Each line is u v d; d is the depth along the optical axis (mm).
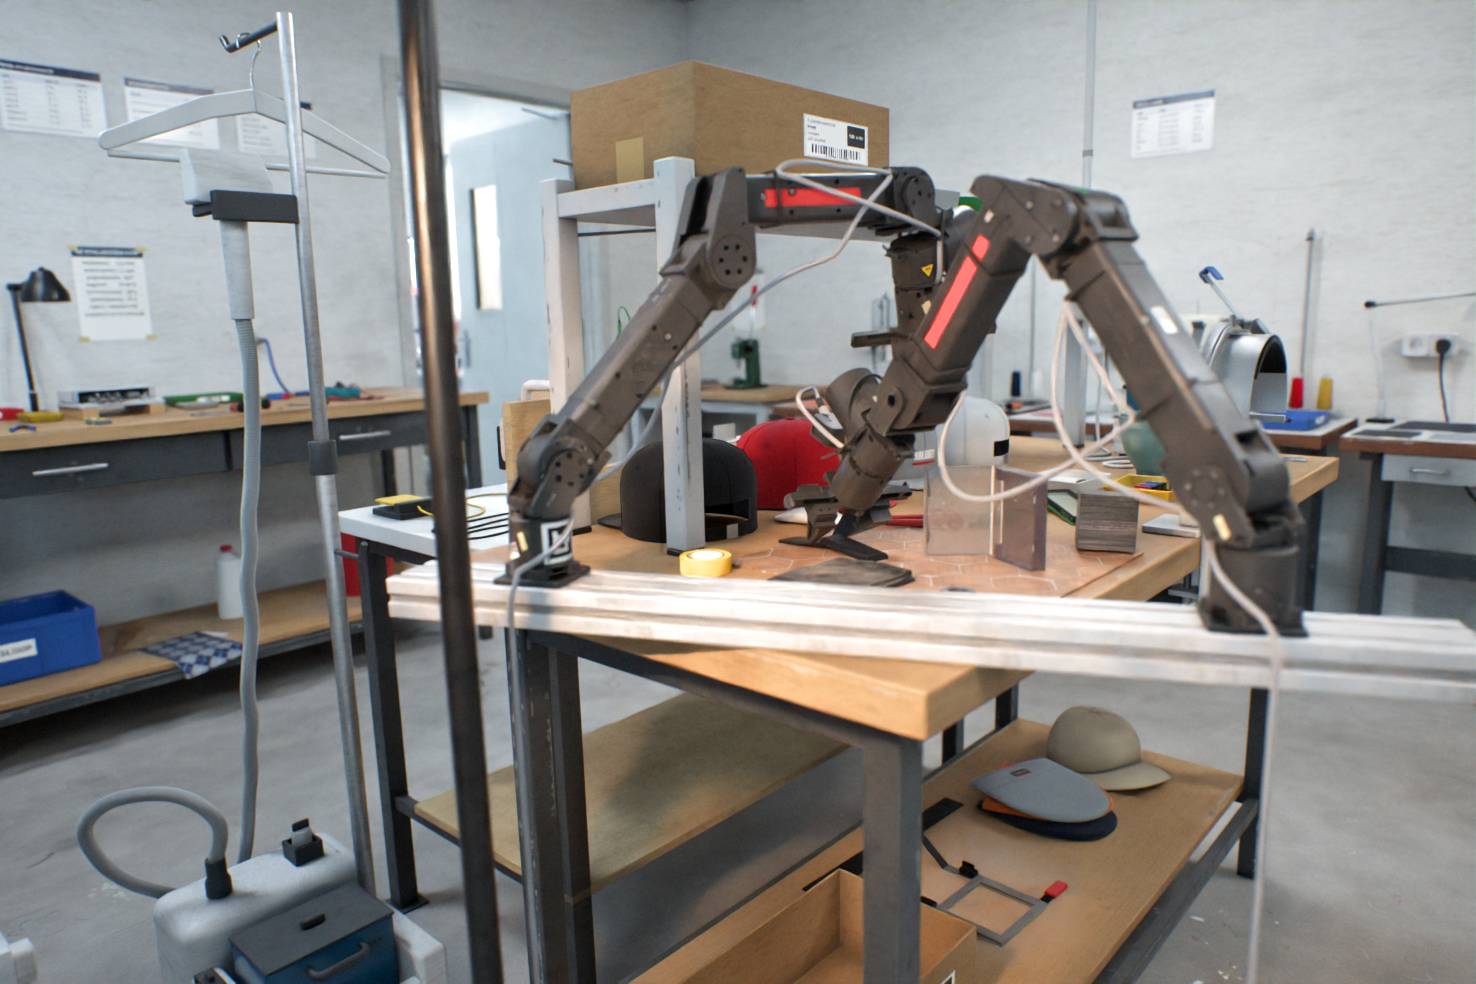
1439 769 2418
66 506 3166
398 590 984
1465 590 3146
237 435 2882
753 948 1316
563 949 1320
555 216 1278
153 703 3060
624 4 4675
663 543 1293
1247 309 3453
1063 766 1948
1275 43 3277
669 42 4912
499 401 5315
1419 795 2294
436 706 2993
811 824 2247
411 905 1954
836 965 1432
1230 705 2843
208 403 3090
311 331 1456
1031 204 854
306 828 1634
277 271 3597
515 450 1435
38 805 2409
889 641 837
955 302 962
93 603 3251
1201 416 768
